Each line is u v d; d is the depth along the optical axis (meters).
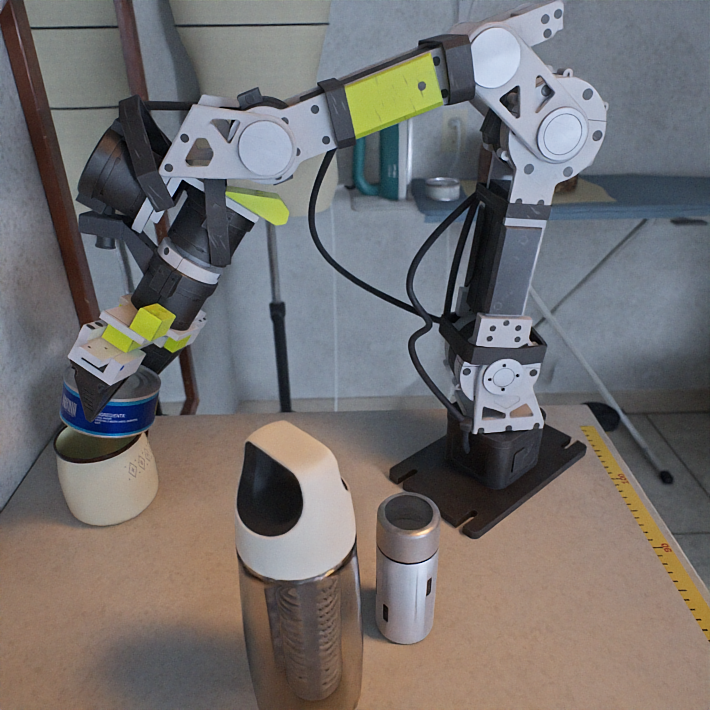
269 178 0.468
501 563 0.567
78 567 0.569
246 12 1.140
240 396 2.087
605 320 1.980
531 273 0.538
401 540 0.437
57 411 0.773
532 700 0.453
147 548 0.589
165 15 1.306
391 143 1.453
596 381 1.804
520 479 0.655
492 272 0.537
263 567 0.346
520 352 0.573
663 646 0.490
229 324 1.949
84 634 0.507
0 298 0.650
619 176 1.679
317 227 1.798
